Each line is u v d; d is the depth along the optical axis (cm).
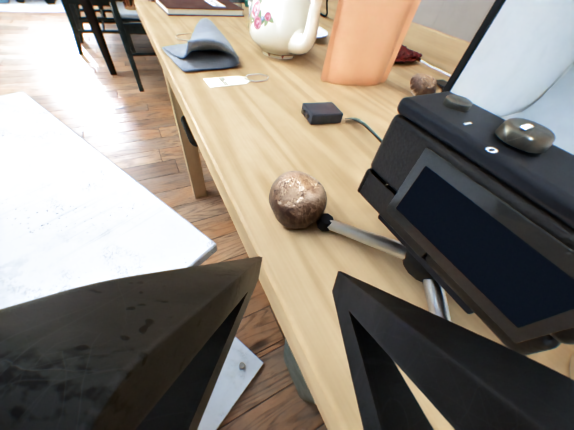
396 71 50.8
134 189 26.1
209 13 64.1
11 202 23.3
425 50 57.0
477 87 30.5
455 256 11.1
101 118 159.6
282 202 18.4
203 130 28.0
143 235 22.5
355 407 12.6
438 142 10.6
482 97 32.8
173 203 118.5
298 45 42.9
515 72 32.0
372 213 22.1
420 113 10.9
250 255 20.4
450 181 10.4
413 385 13.5
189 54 41.9
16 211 22.7
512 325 9.8
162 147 146.6
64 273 19.4
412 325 5.0
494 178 9.2
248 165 24.7
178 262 21.1
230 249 105.0
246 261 8.2
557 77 38.9
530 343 9.5
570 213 7.5
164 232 23.0
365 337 7.3
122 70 211.6
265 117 31.6
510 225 8.9
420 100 11.3
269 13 41.0
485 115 11.0
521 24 25.6
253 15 42.7
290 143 28.2
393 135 12.4
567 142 36.0
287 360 71.7
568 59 36.2
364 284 8.0
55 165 27.2
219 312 5.1
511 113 40.9
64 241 21.2
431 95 11.9
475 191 9.6
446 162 10.3
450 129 10.0
